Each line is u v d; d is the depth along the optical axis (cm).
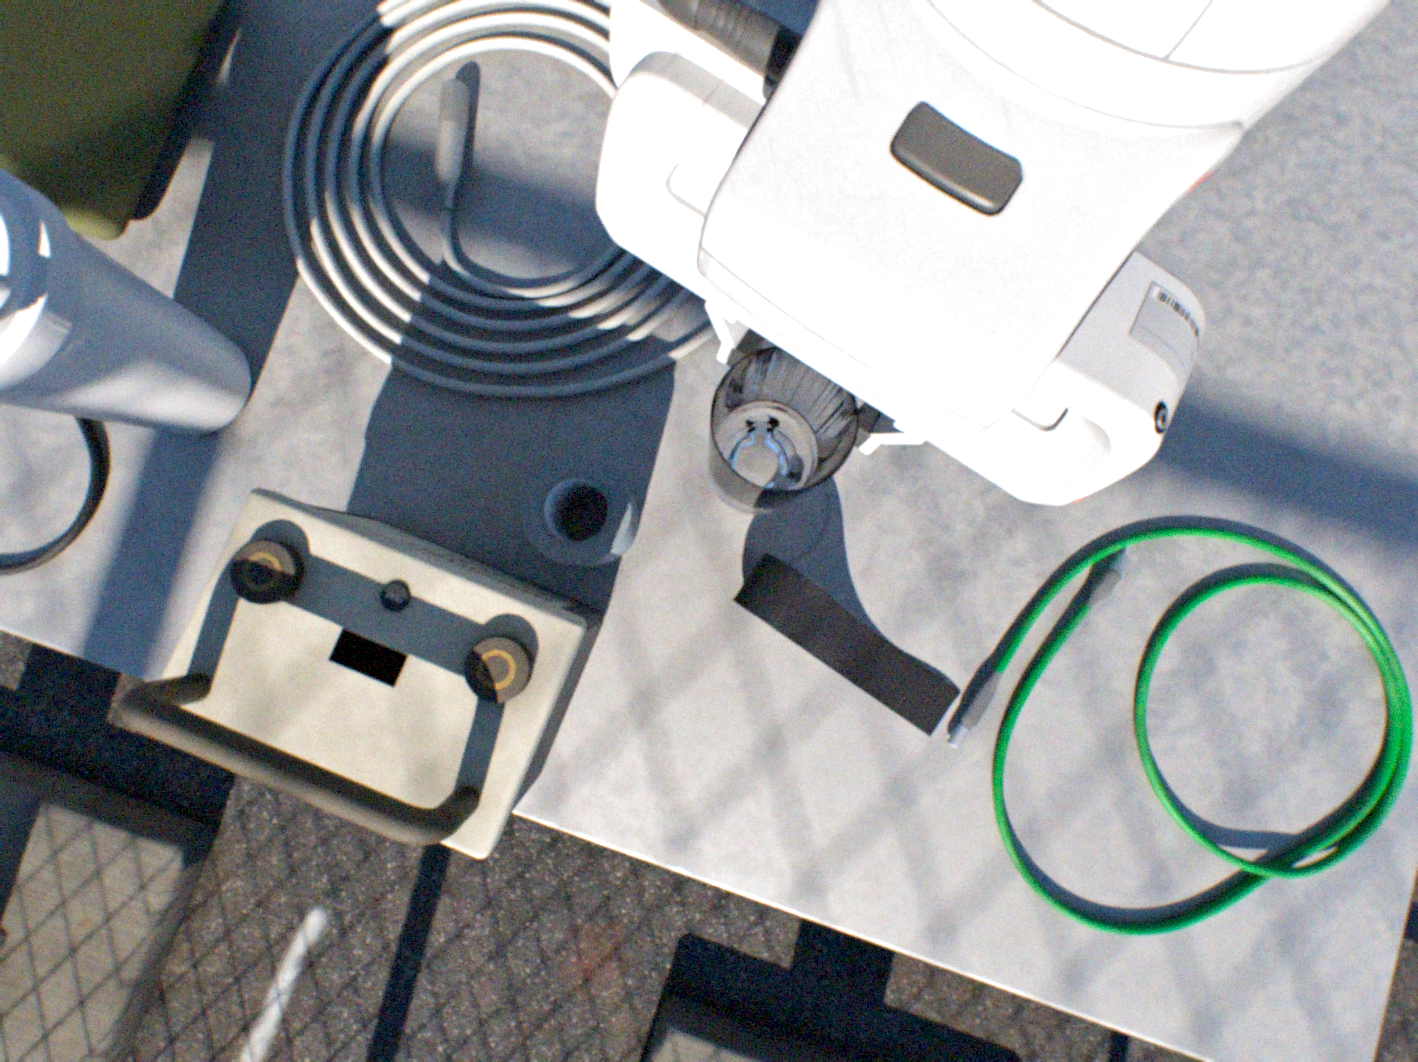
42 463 36.8
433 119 38.9
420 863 107.5
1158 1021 34.5
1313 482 37.3
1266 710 36.1
